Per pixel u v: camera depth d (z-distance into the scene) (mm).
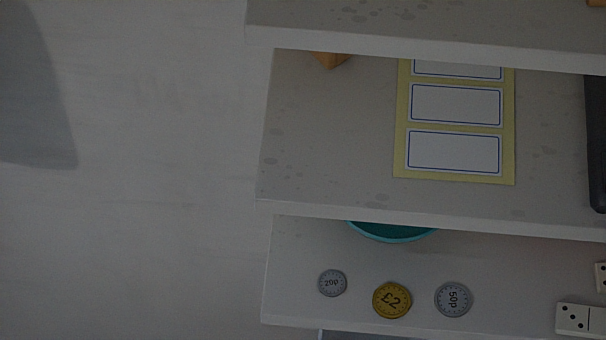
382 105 812
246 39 631
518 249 962
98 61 960
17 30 934
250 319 1373
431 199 779
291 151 795
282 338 1413
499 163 789
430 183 784
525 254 960
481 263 957
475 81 820
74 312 1406
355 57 830
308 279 949
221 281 1293
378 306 936
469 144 796
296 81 820
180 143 1057
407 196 780
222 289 1311
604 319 926
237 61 943
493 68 824
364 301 941
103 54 951
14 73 986
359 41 623
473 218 773
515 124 806
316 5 627
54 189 1151
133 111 1019
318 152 794
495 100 812
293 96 814
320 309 937
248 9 626
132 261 1272
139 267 1283
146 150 1072
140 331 1436
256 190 781
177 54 942
